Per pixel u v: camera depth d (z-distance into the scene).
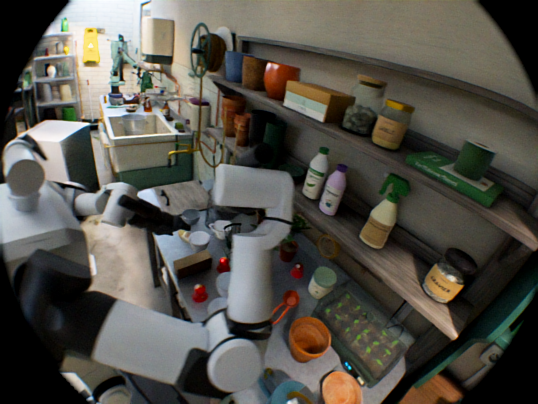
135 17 3.530
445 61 0.620
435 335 0.711
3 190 0.391
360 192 0.935
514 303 0.403
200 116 1.690
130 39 3.858
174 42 2.240
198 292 0.855
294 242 1.146
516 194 0.520
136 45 3.677
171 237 1.121
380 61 0.696
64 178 1.872
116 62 2.535
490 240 0.612
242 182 0.358
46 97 3.265
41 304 0.254
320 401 0.657
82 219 0.760
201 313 0.837
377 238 0.737
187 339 0.325
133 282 1.787
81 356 0.541
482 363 0.641
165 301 1.717
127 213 0.662
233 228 1.257
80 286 0.293
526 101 0.482
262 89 1.085
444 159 0.612
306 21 0.975
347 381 0.713
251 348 0.319
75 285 0.286
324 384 0.685
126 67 4.058
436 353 0.778
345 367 0.748
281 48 1.124
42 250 0.325
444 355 0.640
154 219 0.734
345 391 0.686
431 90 0.669
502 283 0.594
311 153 1.101
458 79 0.605
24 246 0.320
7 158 0.323
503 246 0.536
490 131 0.571
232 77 1.178
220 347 0.311
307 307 0.940
